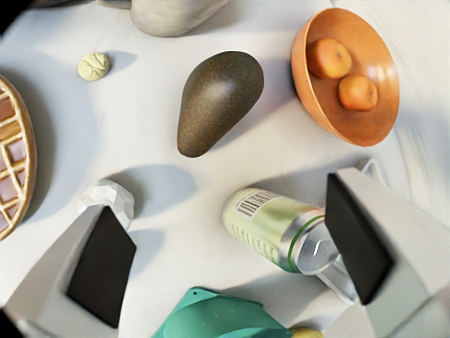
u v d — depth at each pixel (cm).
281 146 30.3
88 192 18.5
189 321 24.2
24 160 14.0
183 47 22.4
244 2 24.4
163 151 23.5
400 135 47.2
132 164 22.2
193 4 14.0
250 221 22.1
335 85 32.9
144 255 24.0
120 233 6.4
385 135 31.9
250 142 28.1
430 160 44.6
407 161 50.6
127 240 6.7
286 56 28.6
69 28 16.0
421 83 34.2
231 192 28.0
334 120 33.6
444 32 23.2
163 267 25.3
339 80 33.2
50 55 15.9
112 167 21.3
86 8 16.2
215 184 26.9
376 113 34.9
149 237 24.1
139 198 23.1
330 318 45.8
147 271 24.4
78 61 17.6
